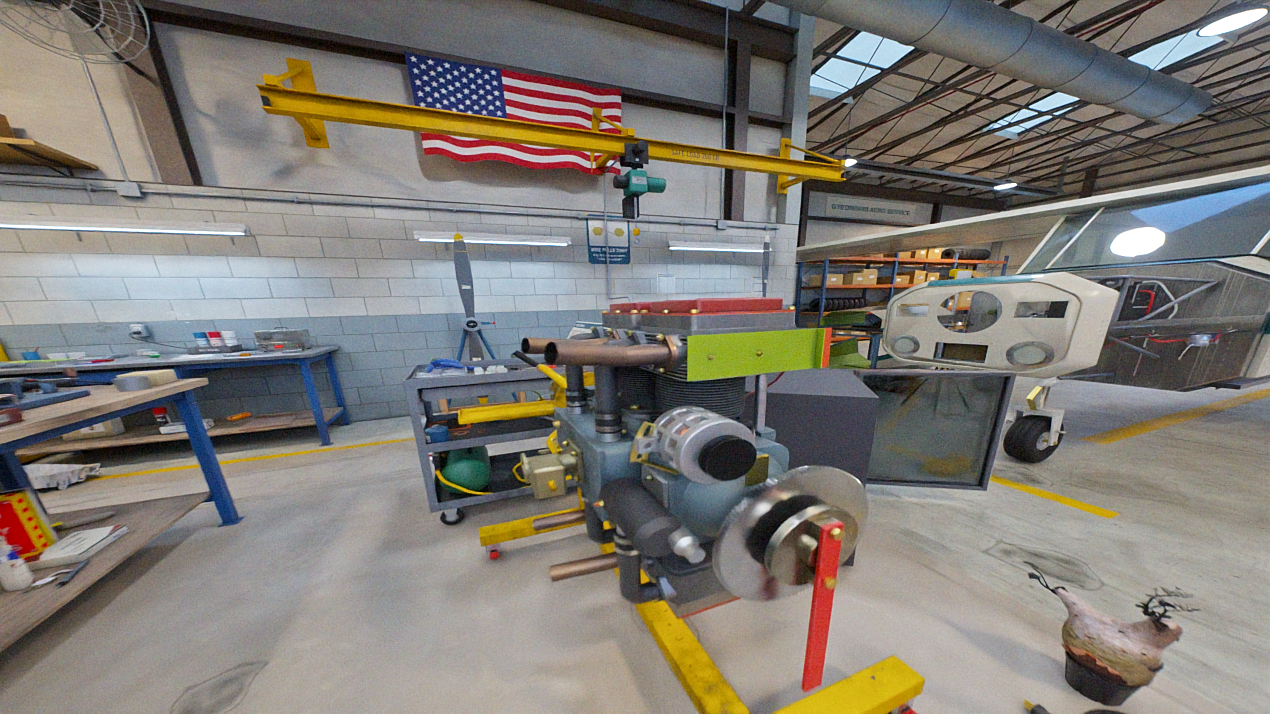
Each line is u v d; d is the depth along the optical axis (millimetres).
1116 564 1402
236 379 3138
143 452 2850
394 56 3093
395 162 3270
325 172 3125
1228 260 1778
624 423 749
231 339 2969
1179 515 1702
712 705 822
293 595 1352
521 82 3293
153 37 2620
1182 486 1957
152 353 2780
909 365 4507
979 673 1008
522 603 1288
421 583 1396
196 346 2920
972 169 9586
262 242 2982
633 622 1199
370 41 2913
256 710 960
